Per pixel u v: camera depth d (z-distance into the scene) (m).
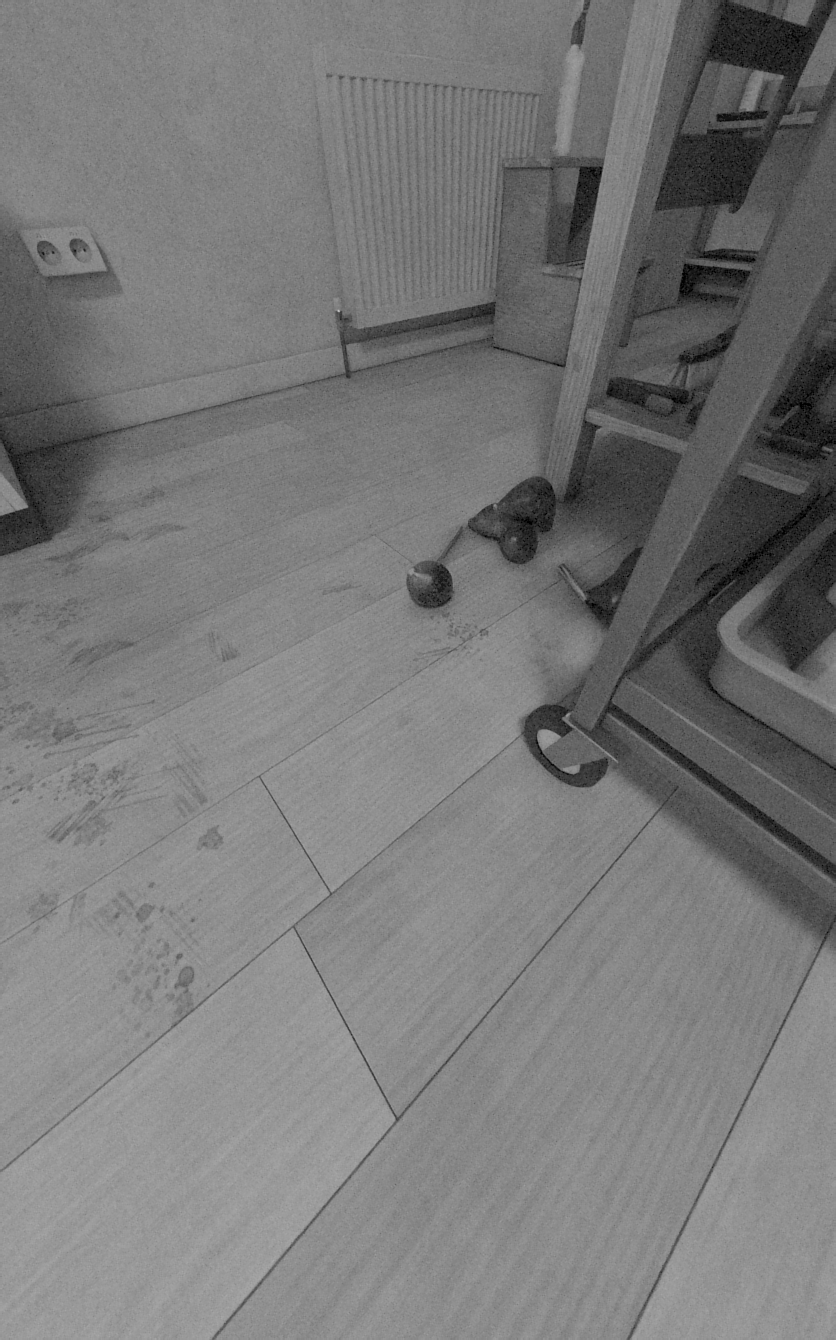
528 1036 0.343
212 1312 0.261
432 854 0.434
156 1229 0.281
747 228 2.111
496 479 0.959
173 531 0.831
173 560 0.769
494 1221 0.282
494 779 0.487
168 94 0.905
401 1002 0.357
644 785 0.481
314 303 1.299
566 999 0.358
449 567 0.748
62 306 0.979
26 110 0.811
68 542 0.810
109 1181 0.295
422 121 1.142
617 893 0.409
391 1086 0.324
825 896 0.282
